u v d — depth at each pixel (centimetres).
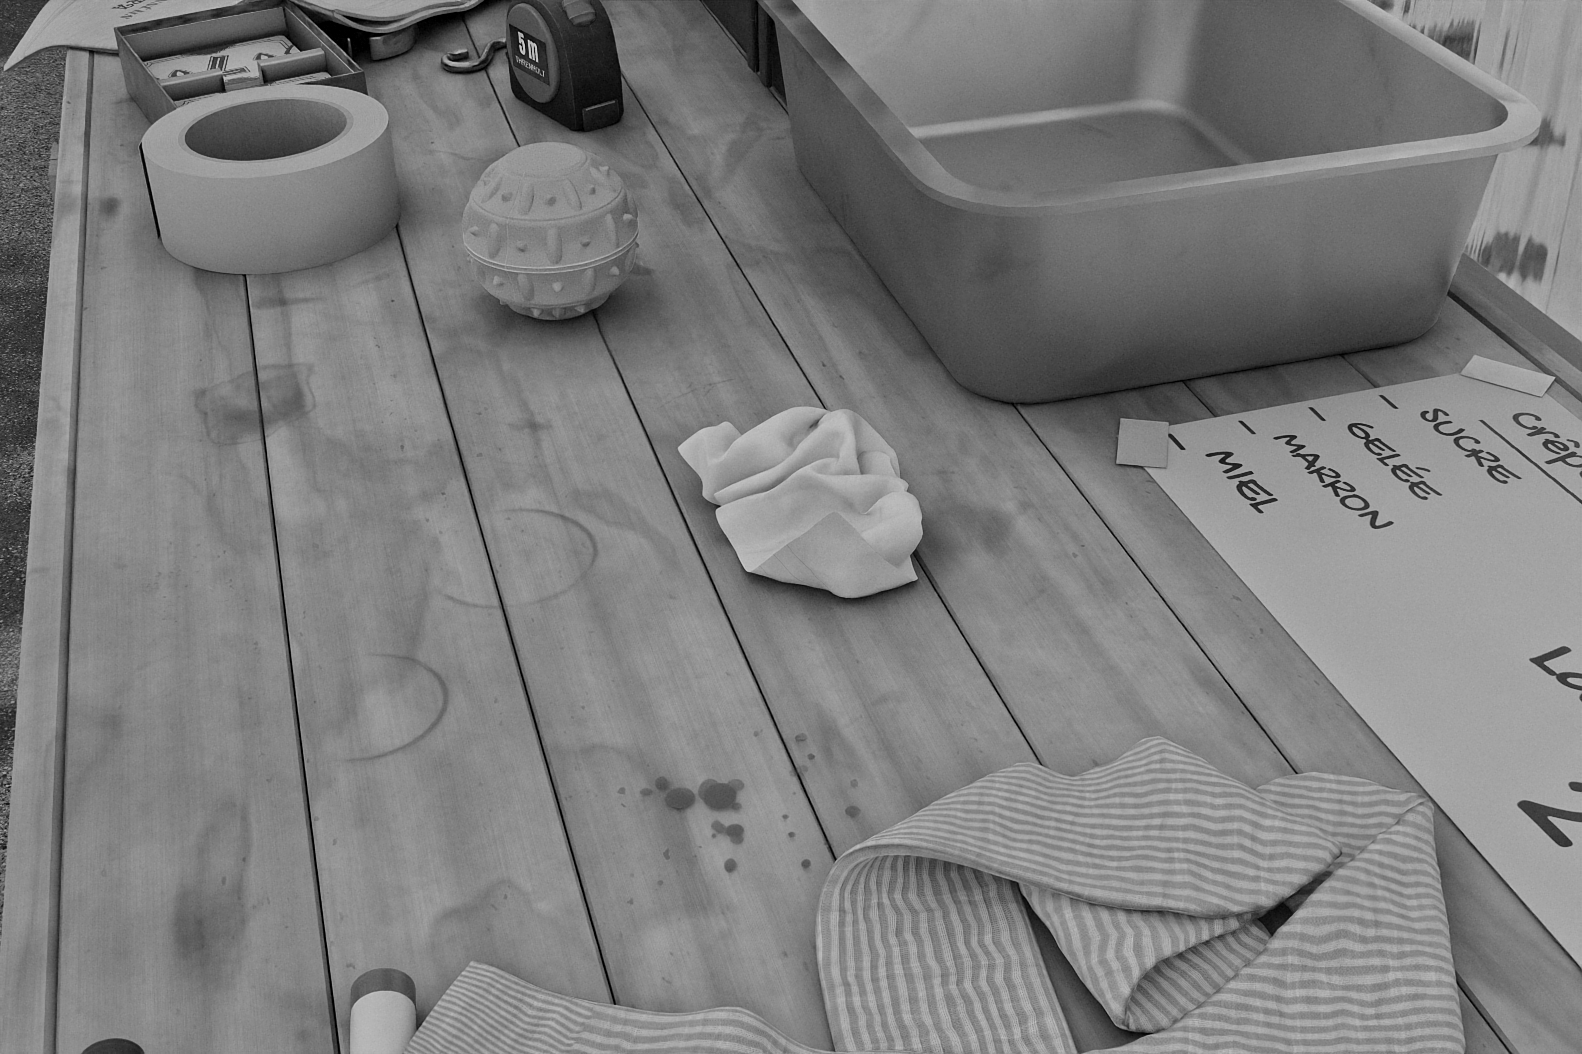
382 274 88.4
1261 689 62.3
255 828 57.6
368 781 59.2
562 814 58.0
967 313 75.3
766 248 90.0
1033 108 101.7
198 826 57.7
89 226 93.4
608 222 80.6
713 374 80.1
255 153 95.0
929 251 77.1
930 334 80.2
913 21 97.7
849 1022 50.4
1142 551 68.9
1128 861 53.4
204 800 58.6
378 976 50.3
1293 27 91.8
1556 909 53.7
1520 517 70.1
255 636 65.5
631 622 65.8
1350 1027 49.6
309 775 59.5
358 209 89.4
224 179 86.0
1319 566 67.8
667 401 78.3
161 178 87.7
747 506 68.8
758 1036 48.4
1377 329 79.8
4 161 293.5
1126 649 64.1
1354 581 67.0
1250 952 52.1
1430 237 77.4
